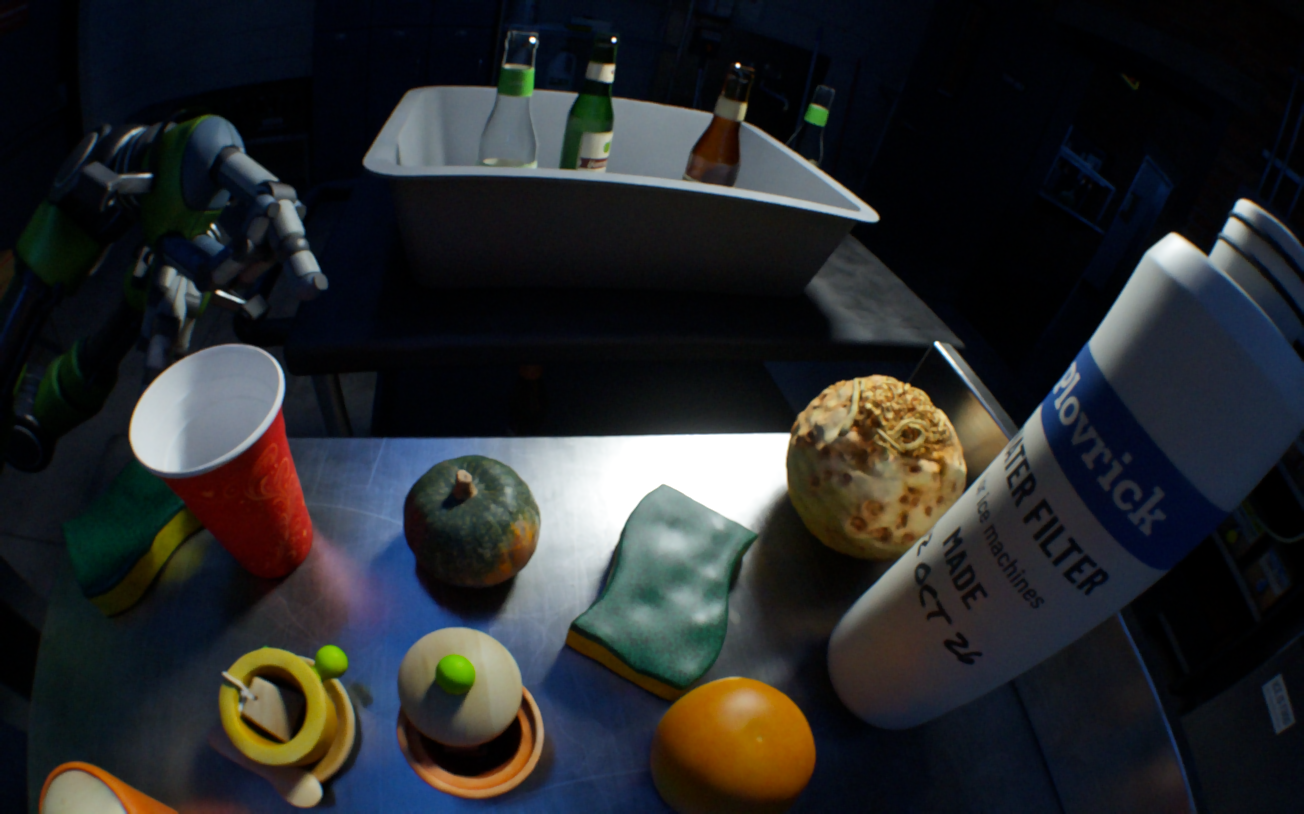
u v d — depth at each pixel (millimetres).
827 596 300
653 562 263
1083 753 199
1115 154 3449
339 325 391
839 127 3108
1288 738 418
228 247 201
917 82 2057
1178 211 1485
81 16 783
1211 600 1332
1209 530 91
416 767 151
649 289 524
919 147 2329
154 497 203
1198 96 1148
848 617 242
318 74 1814
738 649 265
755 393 1054
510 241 429
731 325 514
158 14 1343
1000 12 1710
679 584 259
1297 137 650
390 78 1963
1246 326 67
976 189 2514
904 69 2806
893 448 262
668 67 2643
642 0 2305
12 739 326
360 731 187
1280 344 59
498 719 168
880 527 262
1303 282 54
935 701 185
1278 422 63
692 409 976
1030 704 250
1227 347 73
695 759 169
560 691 229
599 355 468
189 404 185
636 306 500
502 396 891
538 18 2272
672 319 498
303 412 1374
